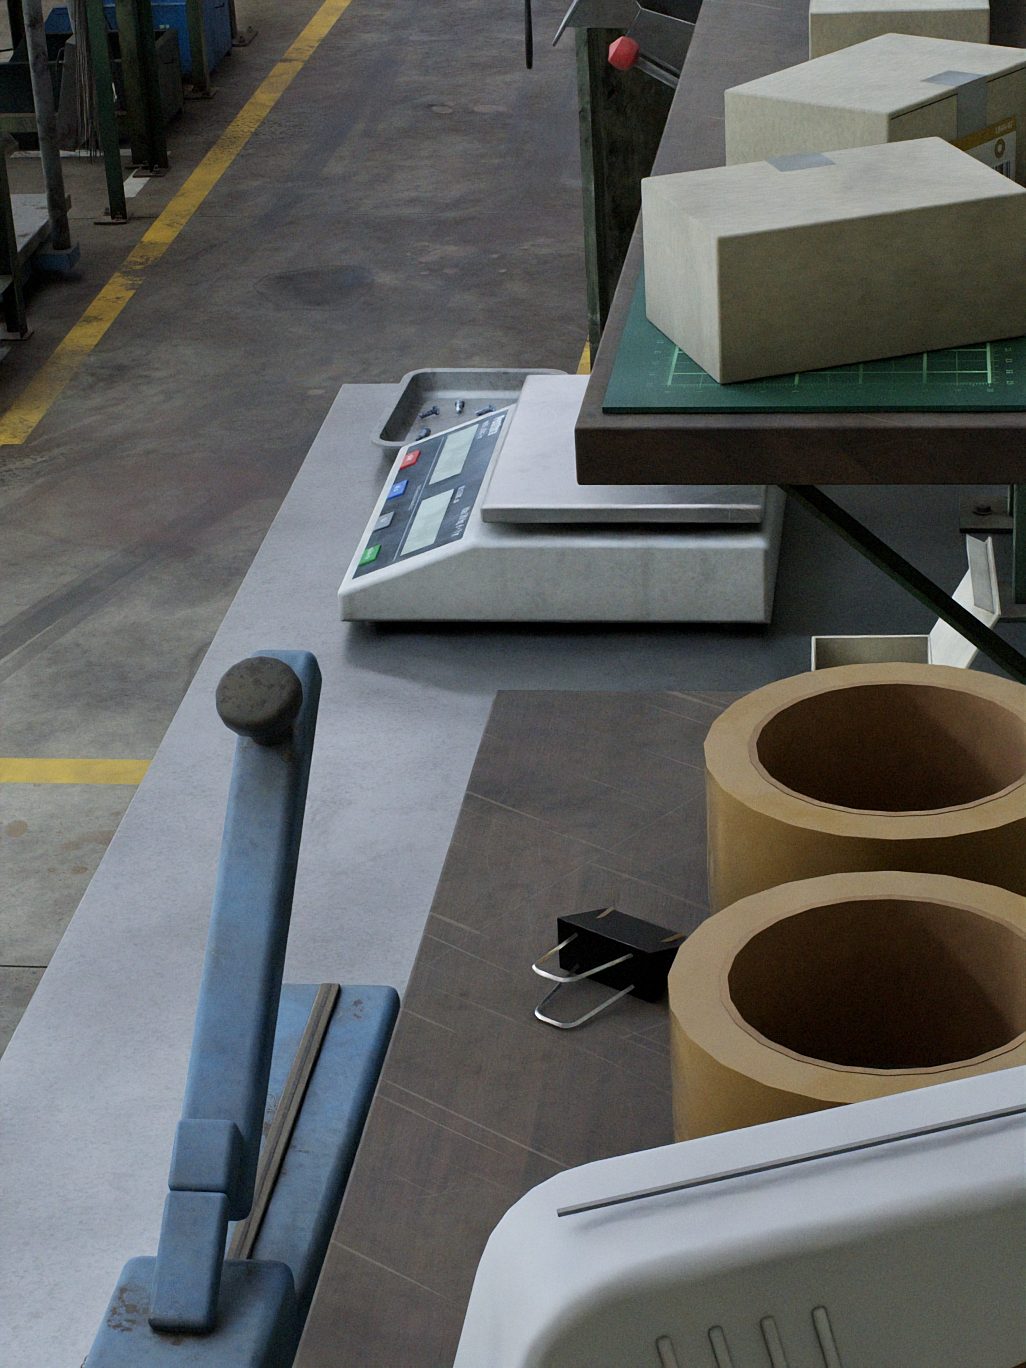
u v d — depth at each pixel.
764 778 0.793
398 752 2.236
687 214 1.190
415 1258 0.692
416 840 2.112
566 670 2.347
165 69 6.903
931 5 1.492
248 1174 1.517
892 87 1.344
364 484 2.721
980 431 1.144
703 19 1.748
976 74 1.358
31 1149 1.793
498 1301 0.337
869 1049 0.753
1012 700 0.827
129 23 6.535
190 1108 1.533
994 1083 0.349
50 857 3.819
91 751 4.083
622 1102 0.745
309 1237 1.596
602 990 0.793
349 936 1.998
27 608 4.528
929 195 1.194
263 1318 1.469
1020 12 1.722
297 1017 1.795
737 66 1.647
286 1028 1.784
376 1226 0.704
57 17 7.276
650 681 2.321
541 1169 0.722
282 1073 1.741
